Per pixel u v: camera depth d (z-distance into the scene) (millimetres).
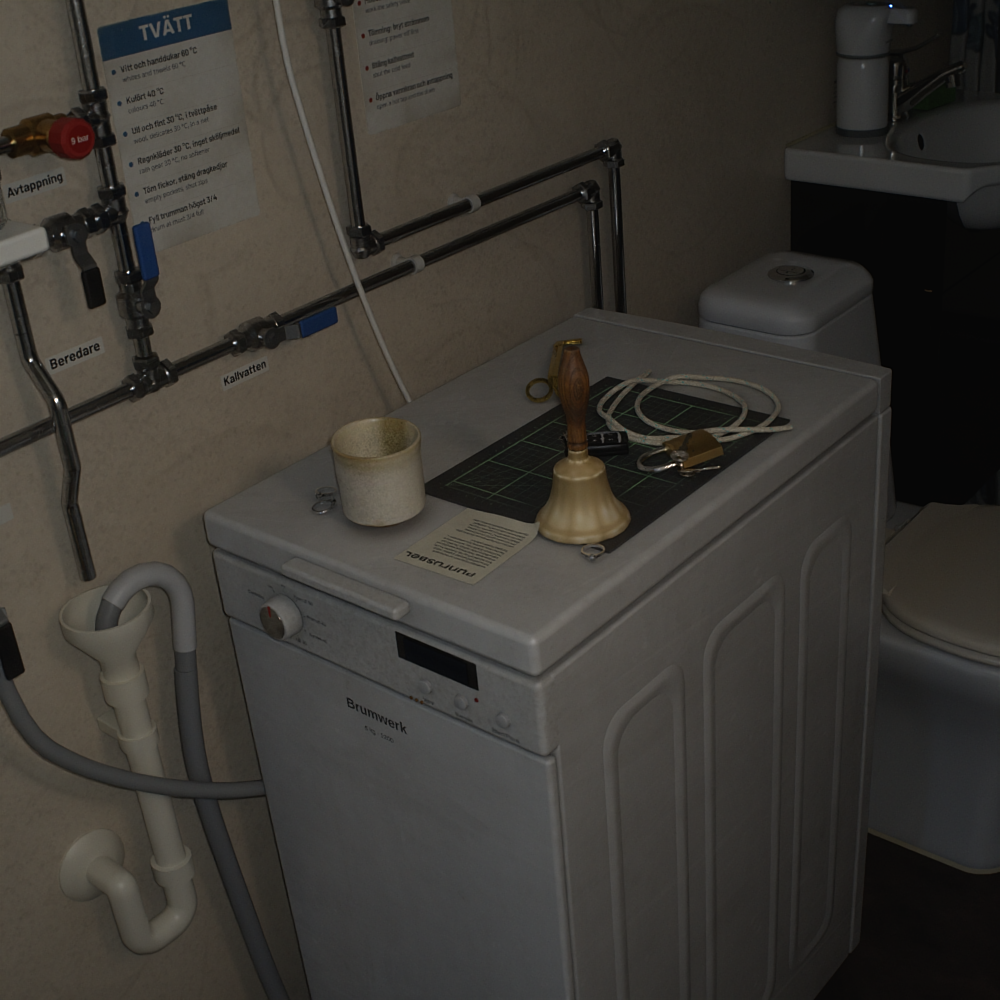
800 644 1432
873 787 2028
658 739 1246
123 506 1324
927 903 1922
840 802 1640
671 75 1841
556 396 1455
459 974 1348
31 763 1311
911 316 2108
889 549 1915
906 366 2150
